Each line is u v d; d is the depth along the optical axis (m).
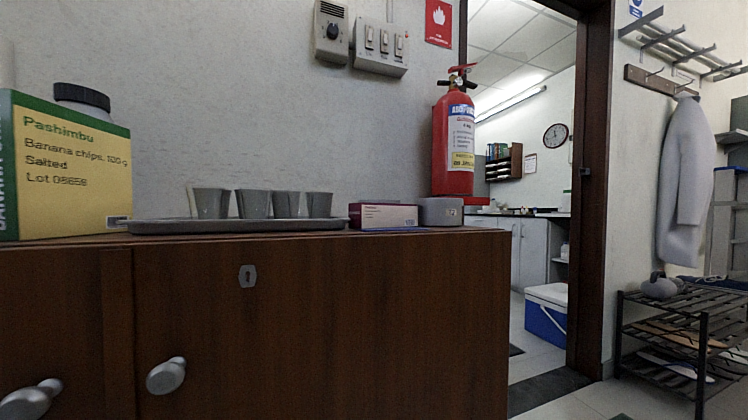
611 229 1.258
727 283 1.292
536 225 2.353
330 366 0.342
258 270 0.304
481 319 0.442
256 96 0.640
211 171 0.609
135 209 0.558
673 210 1.353
